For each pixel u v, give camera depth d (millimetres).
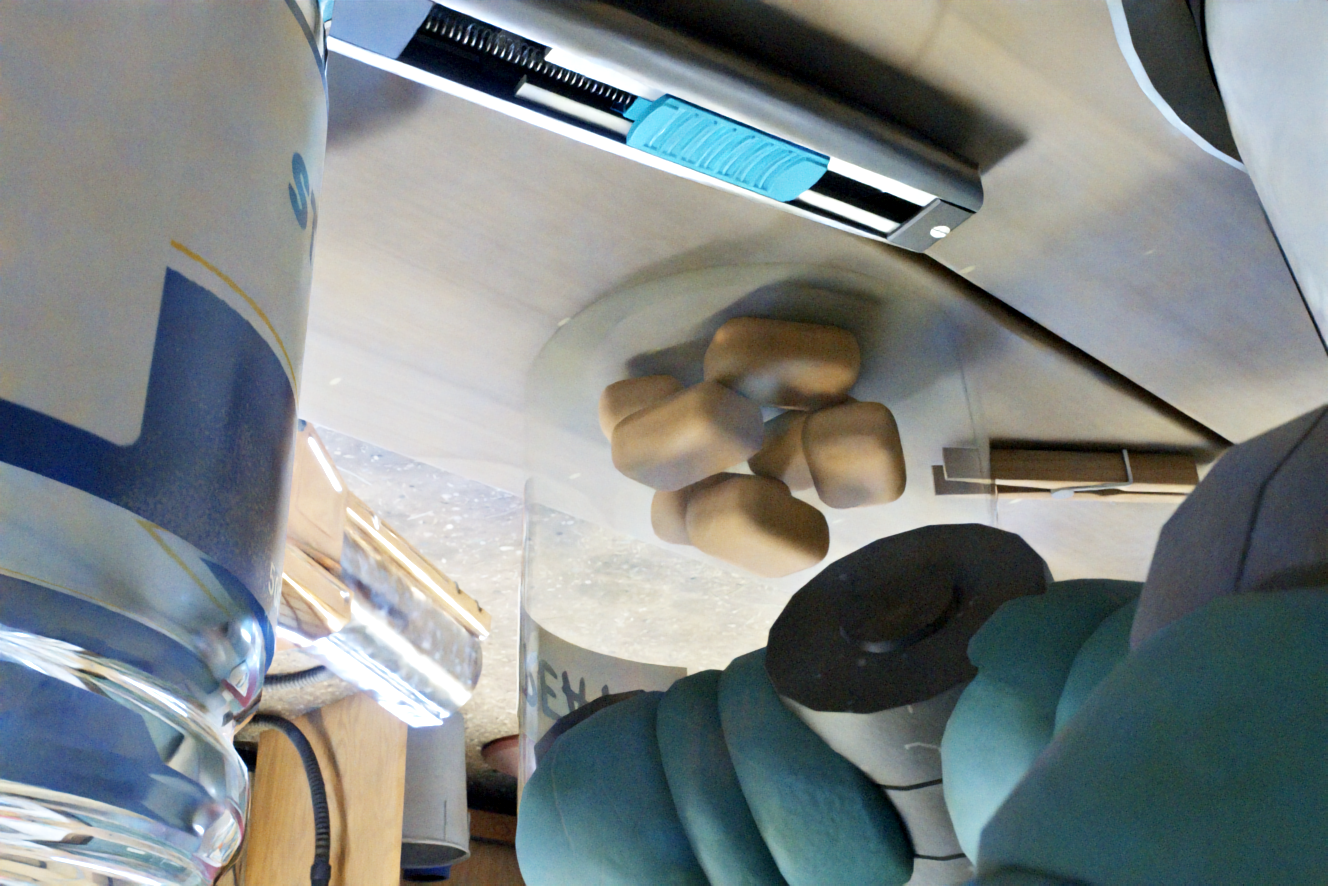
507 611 2943
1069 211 317
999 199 312
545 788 74
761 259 330
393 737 3188
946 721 66
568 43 247
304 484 1854
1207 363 375
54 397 83
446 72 254
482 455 410
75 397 84
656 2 260
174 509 89
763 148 270
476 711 3509
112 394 87
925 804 69
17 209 86
